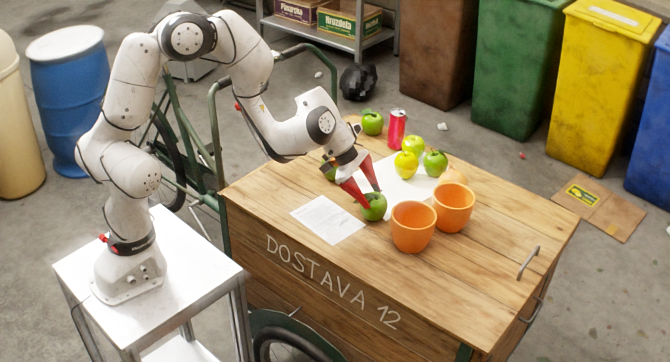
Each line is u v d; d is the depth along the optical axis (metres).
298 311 1.711
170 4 3.739
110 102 1.185
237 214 1.688
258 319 1.750
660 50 2.425
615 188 3.004
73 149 2.943
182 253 1.512
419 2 3.347
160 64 1.215
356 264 1.446
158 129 2.413
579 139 3.040
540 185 3.024
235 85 1.315
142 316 1.330
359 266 1.441
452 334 1.268
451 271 1.422
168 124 2.374
